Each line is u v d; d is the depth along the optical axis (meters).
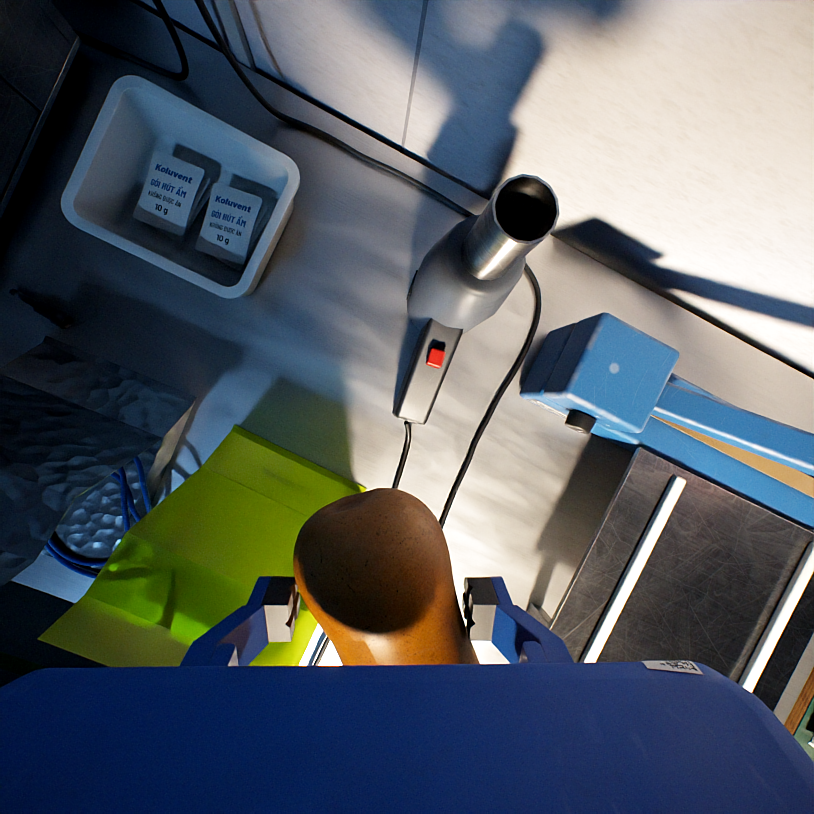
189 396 0.432
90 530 0.432
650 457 0.413
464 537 0.472
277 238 0.418
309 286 0.437
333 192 0.433
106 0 0.401
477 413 0.464
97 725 0.093
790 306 0.412
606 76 0.276
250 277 0.374
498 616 0.144
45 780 0.083
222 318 0.431
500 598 0.147
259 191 0.422
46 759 0.087
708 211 0.344
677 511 0.420
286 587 0.150
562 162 0.364
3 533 0.280
